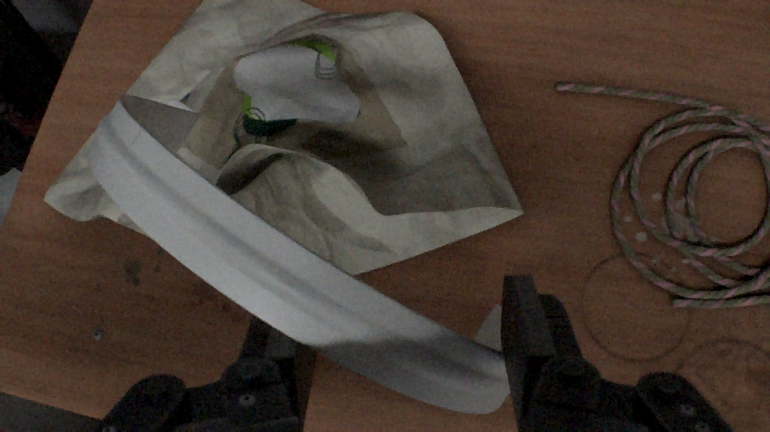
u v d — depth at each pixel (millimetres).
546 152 429
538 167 425
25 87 721
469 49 463
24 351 410
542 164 426
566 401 126
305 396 158
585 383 130
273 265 147
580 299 391
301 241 400
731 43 448
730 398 360
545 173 423
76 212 421
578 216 411
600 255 400
